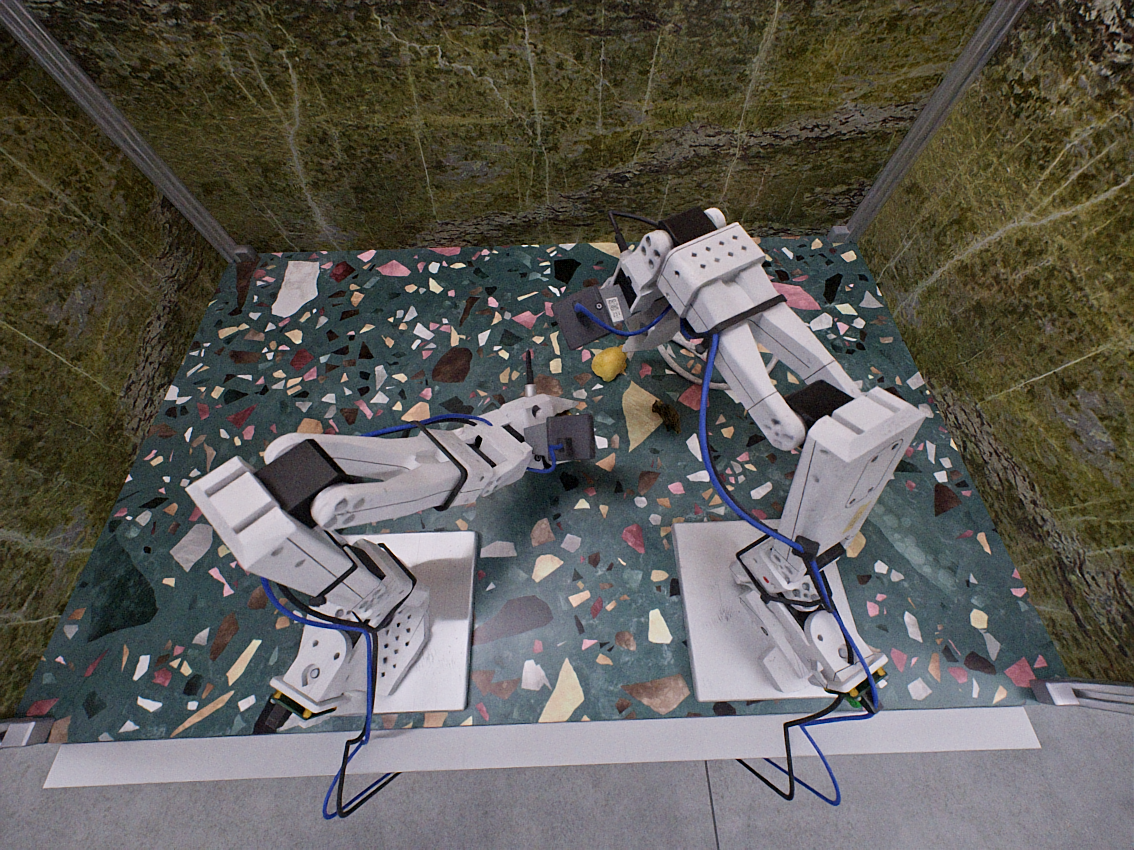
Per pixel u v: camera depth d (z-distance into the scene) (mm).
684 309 256
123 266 475
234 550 172
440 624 388
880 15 408
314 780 1032
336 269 614
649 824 989
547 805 1006
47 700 376
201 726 366
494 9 394
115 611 408
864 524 439
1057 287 375
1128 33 324
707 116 482
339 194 552
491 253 626
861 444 195
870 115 488
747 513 235
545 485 461
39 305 398
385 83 443
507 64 432
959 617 398
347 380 526
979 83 438
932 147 495
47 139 410
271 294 593
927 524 438
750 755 355
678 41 420
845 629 308
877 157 532
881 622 397
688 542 419
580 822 992
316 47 415
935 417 495
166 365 521
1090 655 360
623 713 367
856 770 1030
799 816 993
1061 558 379
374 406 509
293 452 200
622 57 430
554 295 587
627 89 456
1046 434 387
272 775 352
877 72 450
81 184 437
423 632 372
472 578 407
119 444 464
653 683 377
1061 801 1002
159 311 514
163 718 369
